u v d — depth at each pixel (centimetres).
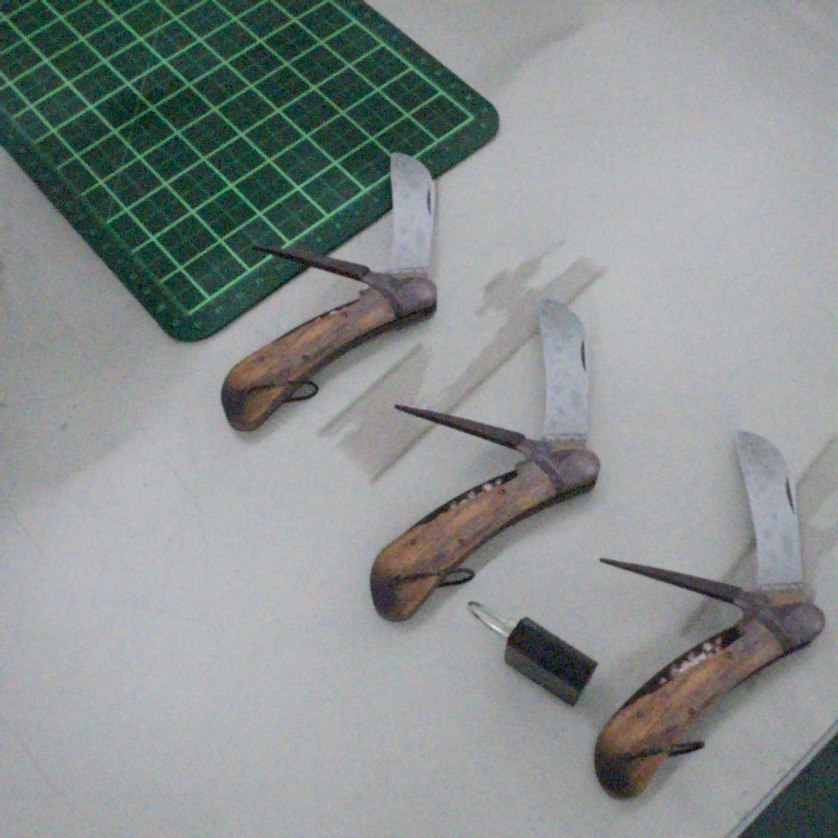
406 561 48.1
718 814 44.5
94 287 56.7
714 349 54.4
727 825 44.3
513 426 52.7
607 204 58.5
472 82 62.6
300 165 59.6
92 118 61.6
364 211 58.1
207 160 59.9
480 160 60.0
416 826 44.6
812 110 61.4
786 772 45.2
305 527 50.6
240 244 57.3
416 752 45.9
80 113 61.8
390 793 45.2
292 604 48.9
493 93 62.2
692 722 44.7
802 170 59.4
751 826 112.1
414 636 48.2
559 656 44.3
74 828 44.7
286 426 52.9
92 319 55.8
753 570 49.2
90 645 48.2
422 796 45.1
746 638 45.9
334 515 50.8
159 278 56.5
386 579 47.8
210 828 44.6
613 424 52.6
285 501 51.2
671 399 53.2
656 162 59.8
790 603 46.6
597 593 48.9
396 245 56.5
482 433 50.8
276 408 52.8
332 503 51.1
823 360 54.0
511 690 47.0
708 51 63.5
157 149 60.4
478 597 48.9
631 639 47.9
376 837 44.4
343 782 45.4
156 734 46.4
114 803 45.1
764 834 111.6
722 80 62.5
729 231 57.6
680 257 56.9
